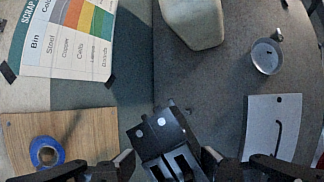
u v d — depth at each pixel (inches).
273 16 9.20
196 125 14.91
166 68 17.41
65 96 7.75
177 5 7.12
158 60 18.13
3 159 2.52
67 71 7.88
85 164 2.41
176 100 16.49
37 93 5.83
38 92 5.90
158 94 17.96
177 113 4.95
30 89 5.38
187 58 15.83
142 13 16.67
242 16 11.72
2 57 3.33
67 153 6.87
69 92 8.06
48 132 5.94
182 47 16.22
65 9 7.06
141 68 16.24
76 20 8.15
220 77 13.58
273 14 9.14
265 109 8.44
